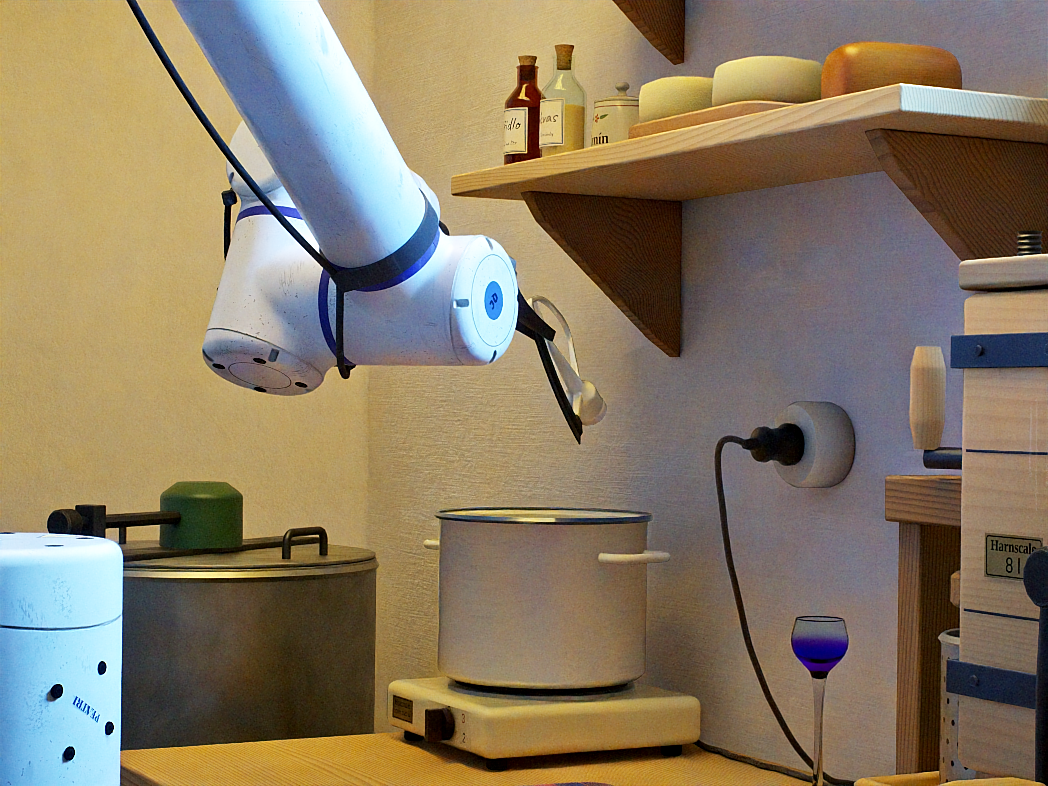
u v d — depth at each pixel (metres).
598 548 2.062
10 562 1.038
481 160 2.695
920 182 1.667
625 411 2.364
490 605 2.061
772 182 2.057
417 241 1.534
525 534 2.049
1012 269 1.208
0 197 2.769
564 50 2.123
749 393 2.144
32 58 2.788
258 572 2.333
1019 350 1.198
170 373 2.880
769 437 1.968
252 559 2.405
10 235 2.775
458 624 2.088
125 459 2.850
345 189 1.480
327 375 2.990
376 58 2.997
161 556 2.405
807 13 2.064
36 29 2.791
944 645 1.474
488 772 2.001
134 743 2.314
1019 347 1.198
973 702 1.232
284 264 1.627
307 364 1.629
